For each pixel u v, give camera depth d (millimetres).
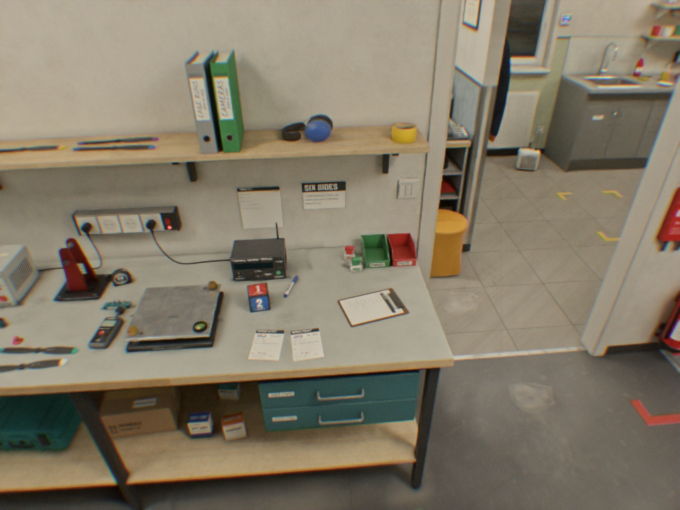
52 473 1886
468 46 3198
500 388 2556
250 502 2030
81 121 1741
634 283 2463
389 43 1685
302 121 1819
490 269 3509
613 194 4580
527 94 4963
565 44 4796
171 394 2037
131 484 1905
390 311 1763
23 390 1471
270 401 1651
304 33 1641
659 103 4650
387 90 1780
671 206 2184
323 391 1645
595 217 4181
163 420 2016
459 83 3434
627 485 2076
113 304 1784
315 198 2008
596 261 3591
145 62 1647
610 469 2144
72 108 1711
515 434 2311
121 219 1931
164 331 1590
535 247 3764
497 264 3564
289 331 1680
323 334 1666
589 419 2378
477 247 3768
